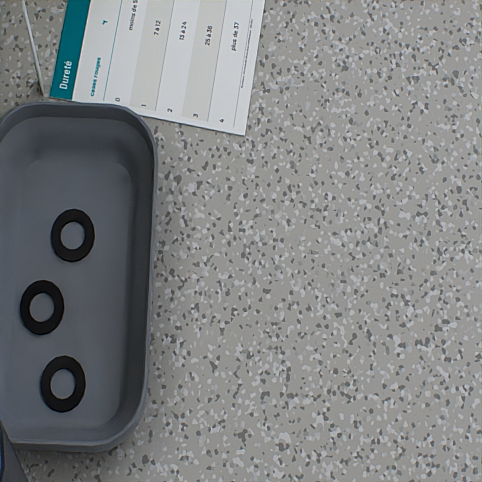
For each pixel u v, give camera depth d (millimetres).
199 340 795
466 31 852
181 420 781
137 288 786
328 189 822
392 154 828
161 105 836
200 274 806
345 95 840
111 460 774
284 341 794
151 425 780
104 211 813
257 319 798
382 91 840
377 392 785
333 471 772
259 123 834
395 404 783
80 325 793
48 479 771
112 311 795
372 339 795
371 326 797
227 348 793
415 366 790
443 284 804
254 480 771
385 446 776
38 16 855
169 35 850
